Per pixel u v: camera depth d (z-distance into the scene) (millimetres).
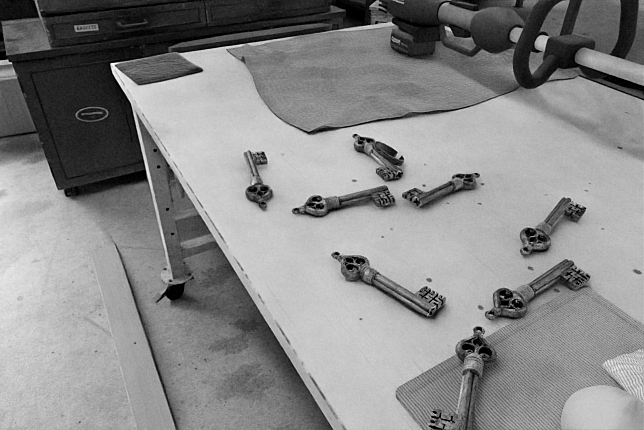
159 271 1731
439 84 1112
